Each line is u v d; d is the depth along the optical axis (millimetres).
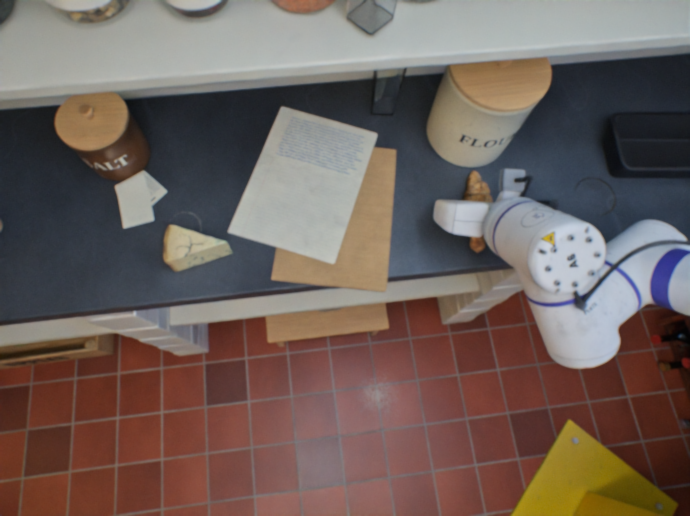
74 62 569
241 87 971
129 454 1552
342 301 1277
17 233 851
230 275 837
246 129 938
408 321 1729
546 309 631
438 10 614
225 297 833
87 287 822
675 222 899
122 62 571
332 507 1519
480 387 1658
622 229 891
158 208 876
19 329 1225
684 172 893
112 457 1547
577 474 1563
